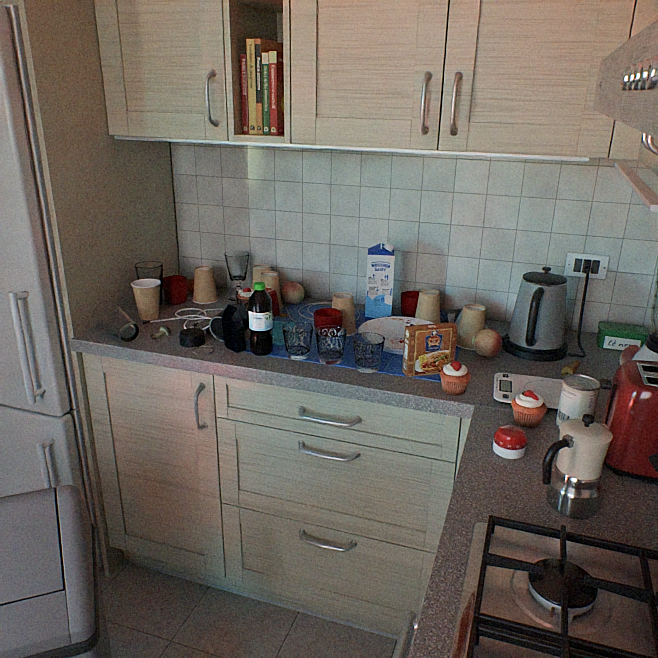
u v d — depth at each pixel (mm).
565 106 1436
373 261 1855
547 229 1850
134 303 2080
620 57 514
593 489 1067
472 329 1753
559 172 1785
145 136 1806
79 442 1961
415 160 1904
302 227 2103
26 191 1620
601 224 1797
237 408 1741
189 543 2004
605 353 1764
